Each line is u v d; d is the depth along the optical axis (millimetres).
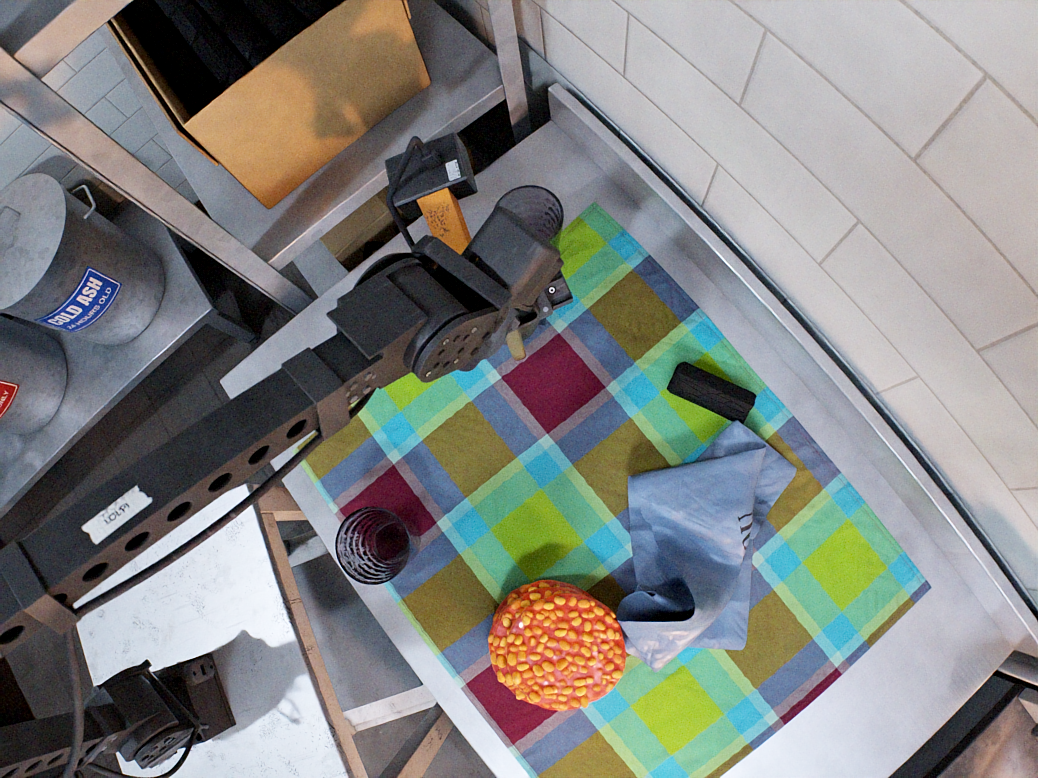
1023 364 399
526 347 741
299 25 648
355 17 580
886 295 508
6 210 1048
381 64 660
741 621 646
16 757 346
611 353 728
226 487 327
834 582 646
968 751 608
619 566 677
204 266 1789
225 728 650
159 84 567
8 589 243
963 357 462
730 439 662
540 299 561
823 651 632
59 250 1071
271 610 695
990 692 664
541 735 647
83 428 1407
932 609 626
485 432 725
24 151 1192
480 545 699
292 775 651
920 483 594
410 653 683
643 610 640
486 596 686
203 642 695
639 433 706
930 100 329
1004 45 258
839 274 552
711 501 638
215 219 739
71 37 347
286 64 572
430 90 742
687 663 647
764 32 415
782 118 471
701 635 646
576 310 744
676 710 637
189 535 725
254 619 695
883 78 351
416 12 774
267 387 339
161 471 296
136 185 488
